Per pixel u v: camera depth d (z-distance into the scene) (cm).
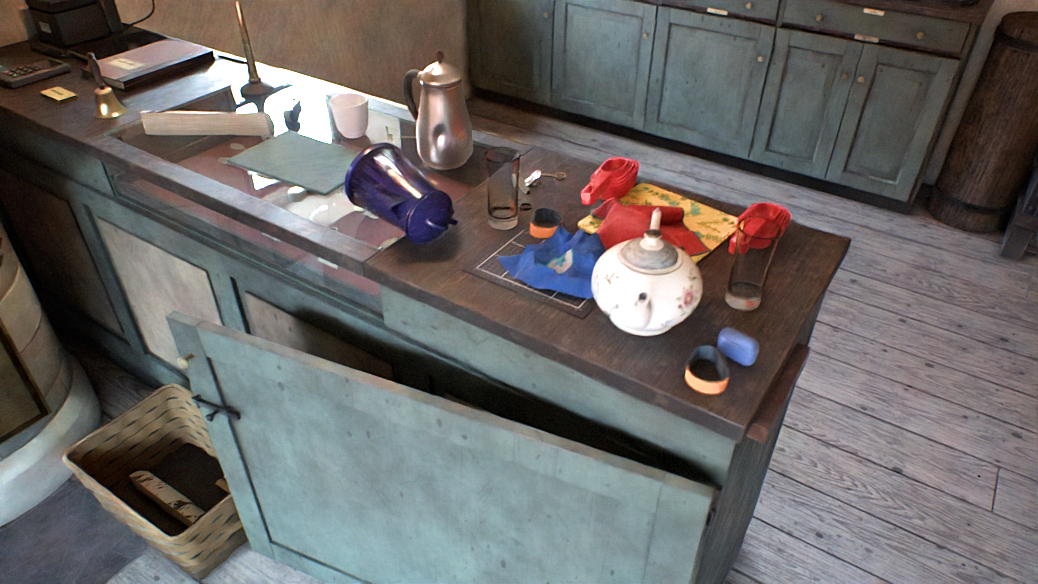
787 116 317.9
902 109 291.0
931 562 182.2
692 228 135.2
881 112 295.9
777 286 121.8
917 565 181.5
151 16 247.2
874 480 202.3
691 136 348.0
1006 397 228.9
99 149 159.8
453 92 145.3
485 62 393.5
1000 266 286.8
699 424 100.9
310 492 146.3
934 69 277.6
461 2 381.3
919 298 269.6
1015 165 286.9
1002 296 271.0
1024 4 286.3
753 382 103.4
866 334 252.6
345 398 121.2
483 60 394.0
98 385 228.6
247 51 179.9
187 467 202.5
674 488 101.2
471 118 393.9
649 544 111.8
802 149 321.6
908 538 187.7
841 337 251.2
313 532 156.0
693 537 105.5
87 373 232.8
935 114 285.2
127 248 183.3
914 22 274.2
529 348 112.9
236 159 154.8
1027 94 271.0
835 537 187.7
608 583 122.2
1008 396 229.2
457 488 124.3
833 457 208.7
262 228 138.7
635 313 103.3
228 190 145.6
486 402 129.2
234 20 274.0
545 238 131.6
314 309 146.1
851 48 289.9
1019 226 281.7
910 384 233.0
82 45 212.9
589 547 118.6
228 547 178.9
